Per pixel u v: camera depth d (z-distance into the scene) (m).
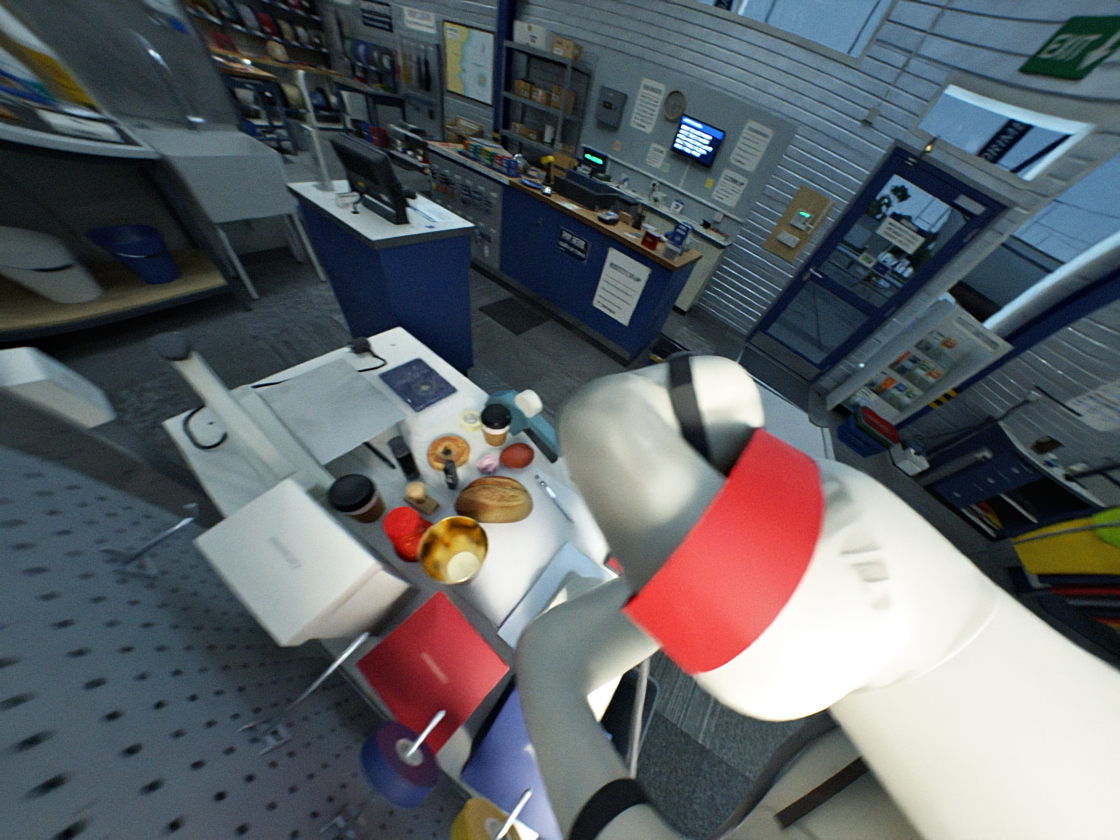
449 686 0.301
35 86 1.036
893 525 0.084
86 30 1.104
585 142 3.266
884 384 2.797
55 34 1.077
